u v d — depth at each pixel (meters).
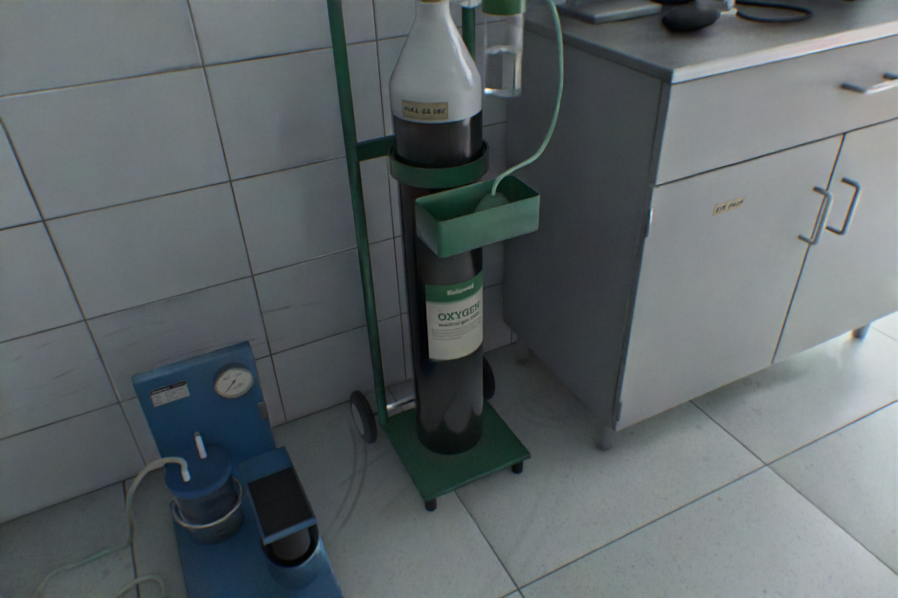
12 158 1.040
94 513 1.361
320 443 1.494
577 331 1.368
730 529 1.280
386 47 1.216
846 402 1.547
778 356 1.497
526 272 1.492
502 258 1.598
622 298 1.198
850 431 1.474
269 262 1.325
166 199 1.175
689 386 1.392
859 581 1.188
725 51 0.995
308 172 1.268
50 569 1.260
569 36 1.113
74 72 1.020
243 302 1.344
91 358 1.259
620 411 1.313
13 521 1.352
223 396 1.208
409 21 1.211
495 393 1.608
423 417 1.334
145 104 1.085
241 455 1.318
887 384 1.591
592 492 1.360
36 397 1.249
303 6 1.119
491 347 1.735
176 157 1.147
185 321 1.307
